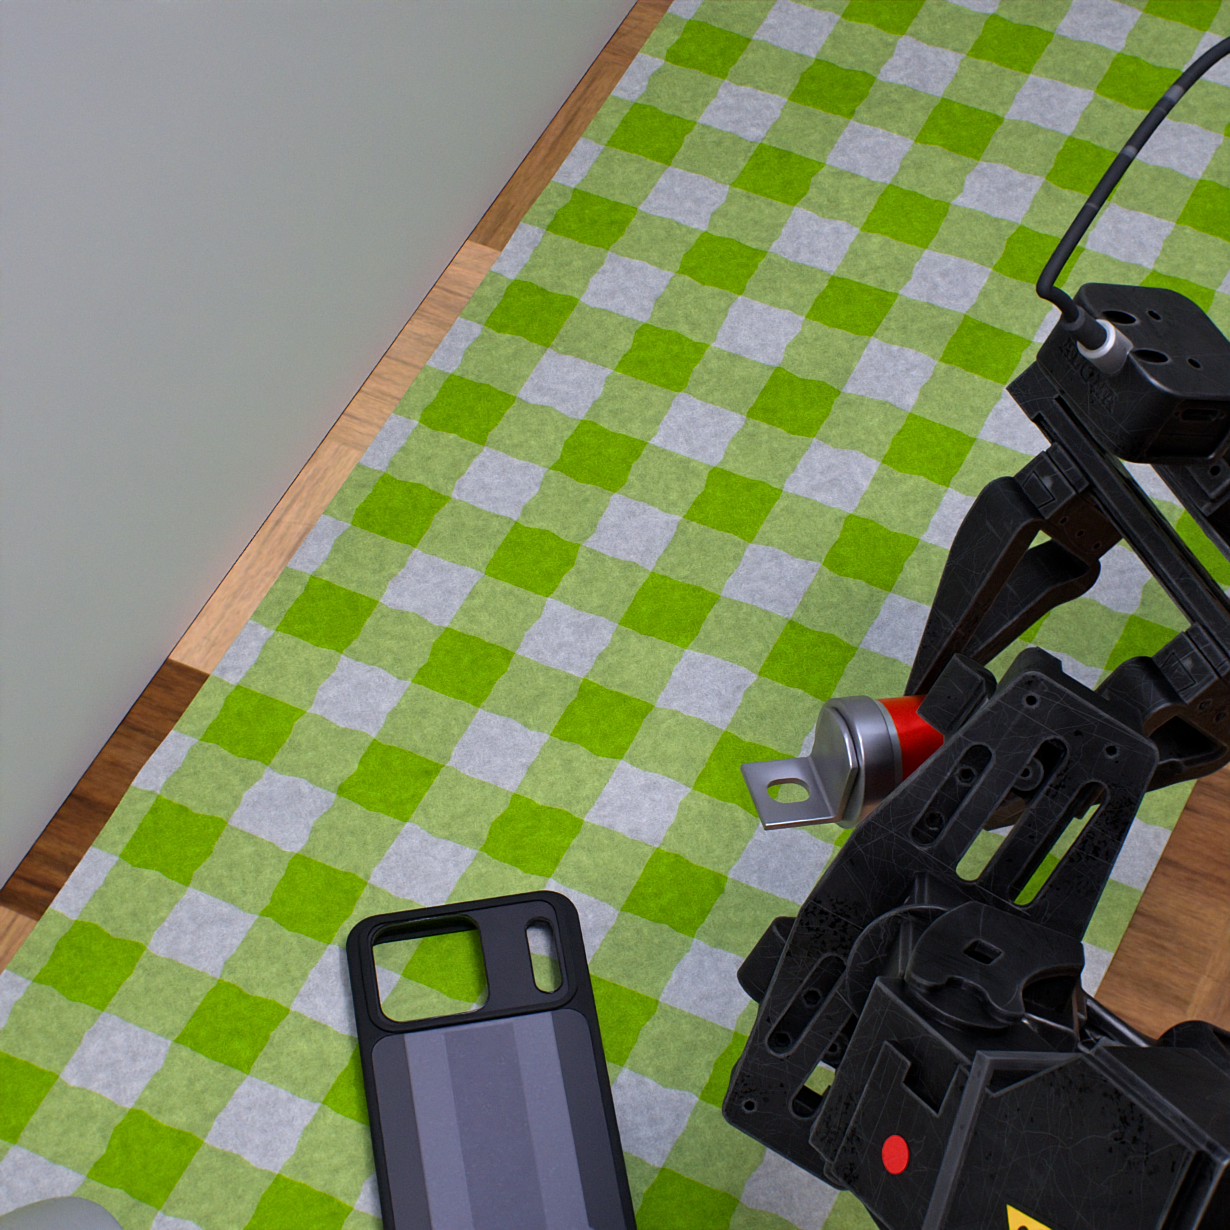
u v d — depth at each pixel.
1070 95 1.469
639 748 1.257
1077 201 1.431
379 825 1.237
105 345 1.154
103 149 1.105
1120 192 1.434
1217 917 1.210
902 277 1.405
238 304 1.241
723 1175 1.145
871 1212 0.808
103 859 1.230
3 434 1.109
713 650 1.284
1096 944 1.200
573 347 1.384
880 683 1.274
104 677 1.245
